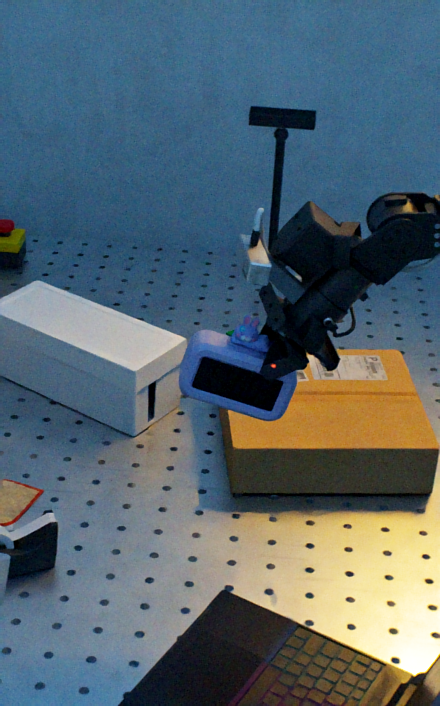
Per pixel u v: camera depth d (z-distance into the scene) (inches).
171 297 86.56
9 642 55.69
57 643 55.69
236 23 91.63
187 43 92.91
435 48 90.69
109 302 85.70
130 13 92.27
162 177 98.96
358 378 70.83
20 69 95.72
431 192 96.66
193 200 99.67
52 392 73.79
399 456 64.79
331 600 58.61
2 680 53.60
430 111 93.24
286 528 63.47
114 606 57.96
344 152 95.85
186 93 95.00
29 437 70.52
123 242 94.69
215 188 98.87
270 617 56.39
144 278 89.17
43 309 74.44
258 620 56.20
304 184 97.69
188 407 73.70
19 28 94.00
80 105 96.64
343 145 95.56
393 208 50.75
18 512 64.10
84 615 57.37
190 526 63.47
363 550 61.99
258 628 55.73
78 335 71.63
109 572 60.13
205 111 95.56
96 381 70.67
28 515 64.04
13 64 95.58
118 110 96.45
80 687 53.32
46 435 70.74
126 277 89.27
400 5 89.38
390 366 72.18
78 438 70.52
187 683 52.64
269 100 94.43
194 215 100.37
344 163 96.33
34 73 95.74
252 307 85.42
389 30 90.43
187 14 91.75
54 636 56.09
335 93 93.46
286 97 94.13
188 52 93.27
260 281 50.82
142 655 55.11
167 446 69.96
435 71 91.59
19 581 59.42
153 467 68.10
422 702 43.78
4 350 75.11
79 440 70.34
